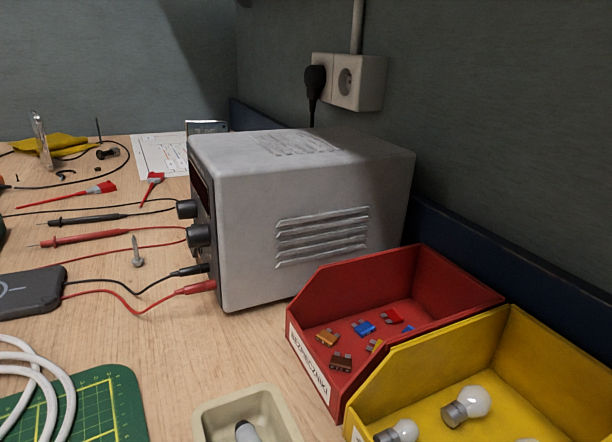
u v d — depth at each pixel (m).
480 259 0.371
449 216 0.403
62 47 0.950
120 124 1.082
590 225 0.305
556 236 0.332
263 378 0.316
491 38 0.361
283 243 0.366
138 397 0.290
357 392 0.255
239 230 0.341
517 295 0.338
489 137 0.381
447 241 0.409
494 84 0.366
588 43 0.287
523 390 0.301
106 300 0.400
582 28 0.289
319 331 0.365
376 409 0.273
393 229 0.430
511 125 0.356
